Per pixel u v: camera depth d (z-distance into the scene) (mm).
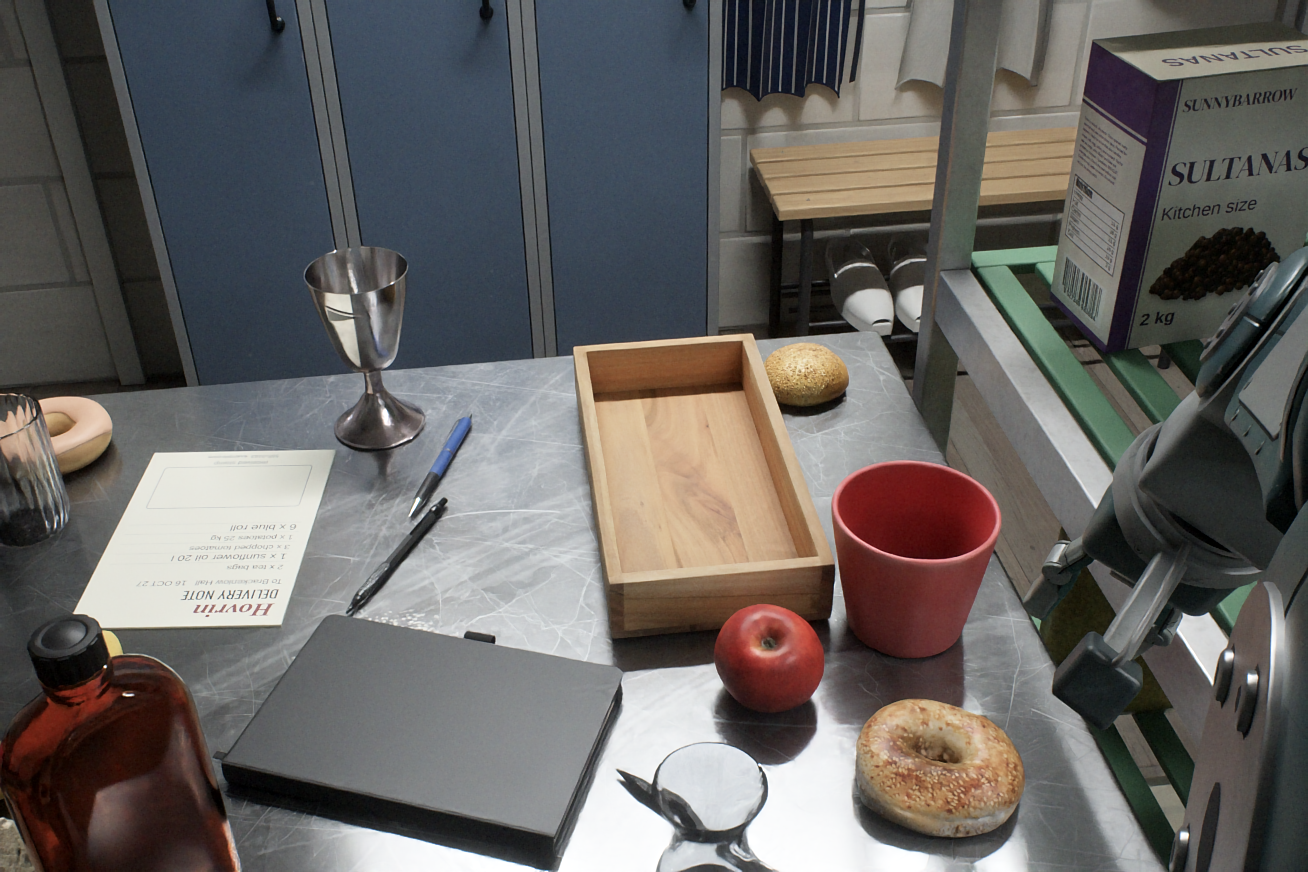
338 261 1096
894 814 779
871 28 2643
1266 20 2734
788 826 791
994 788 774
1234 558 509
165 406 1178
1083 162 1010
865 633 904
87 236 2651
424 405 1170
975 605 945
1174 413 512
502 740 828
